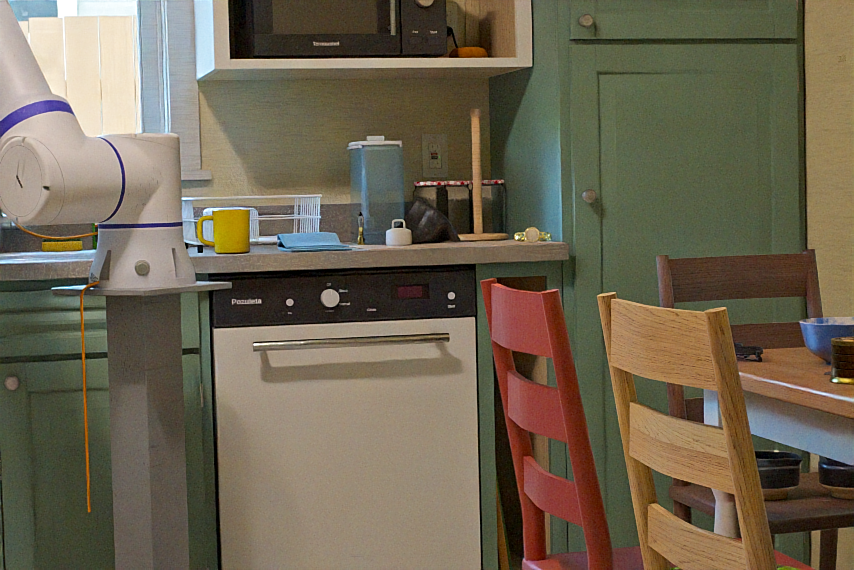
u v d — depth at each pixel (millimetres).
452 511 3839
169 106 4213
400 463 3804
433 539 3832
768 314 4000
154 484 3161
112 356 3187
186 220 3928
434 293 3799
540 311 2383
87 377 3621
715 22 3925
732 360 1923
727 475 1967
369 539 3796
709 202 3945
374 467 3790
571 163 3874
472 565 3857
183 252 3174
